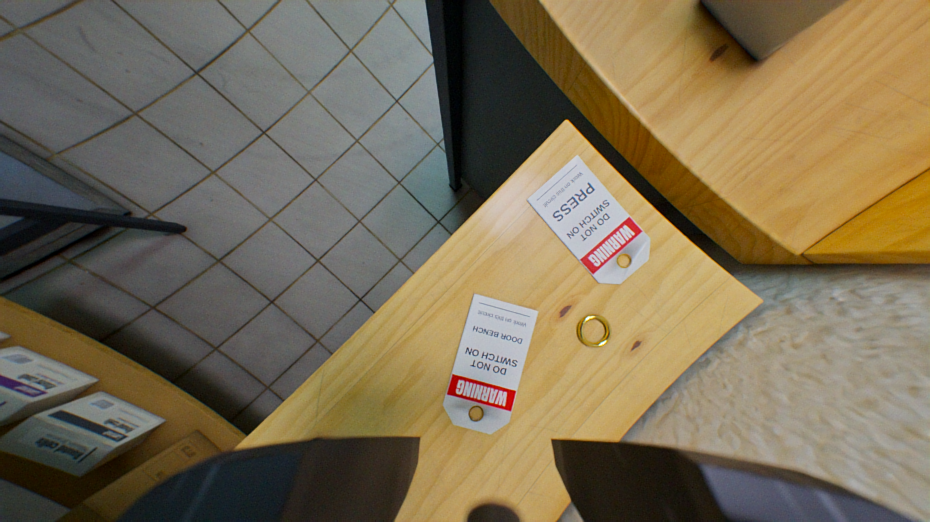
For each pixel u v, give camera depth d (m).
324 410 0.200
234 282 1.049
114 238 1.030
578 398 0.214
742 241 0.243
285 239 1.060
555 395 0.212
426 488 0.205
